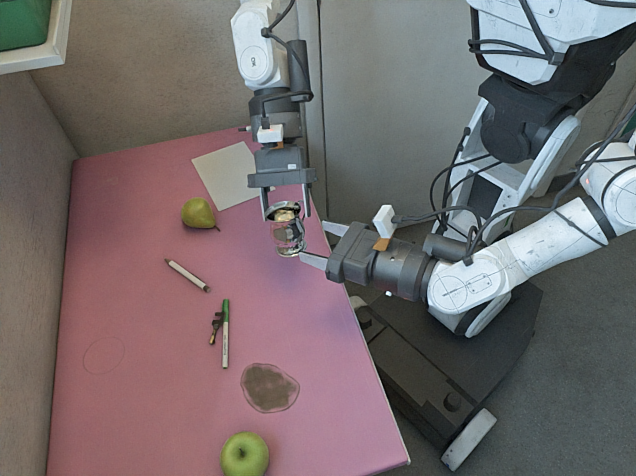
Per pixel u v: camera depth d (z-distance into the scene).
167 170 1.179
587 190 0.610
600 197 0.561
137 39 1.095
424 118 1.545
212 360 0.851
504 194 0.905
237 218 1.069
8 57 0.629
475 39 0.721
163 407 0.800
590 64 0.632
